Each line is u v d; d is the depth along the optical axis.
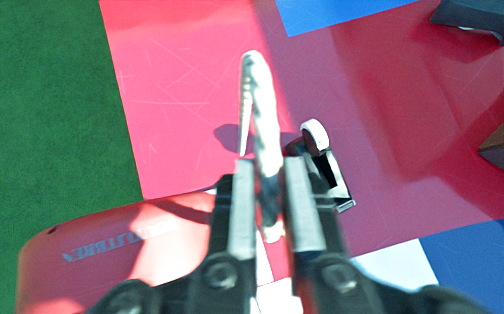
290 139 0.594
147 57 0.632
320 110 0.607
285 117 0.604
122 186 1.482
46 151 1.520
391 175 0.579
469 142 0.594
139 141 0.592
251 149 0.589
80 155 1.516
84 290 0.126
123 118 1.559
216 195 0.085
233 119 0.603
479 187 0.575
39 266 0.134
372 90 0.617
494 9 0.581
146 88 0.617
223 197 0.085
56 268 0.130
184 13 0.655
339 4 0.661
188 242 0.145
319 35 0.644
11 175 1.493
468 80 0.622
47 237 0.137
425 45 0.639
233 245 0.066
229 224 0.076
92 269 0.128
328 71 0.626
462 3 0.585
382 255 0.547
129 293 0.056
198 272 0.060
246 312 0.053
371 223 0.559
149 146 0.590
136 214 0.138
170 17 0.653
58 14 1.688
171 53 0.634
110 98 1.583
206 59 0.632
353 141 0.593
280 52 0.636
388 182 0.576
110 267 0.128
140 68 0.626
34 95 1.584
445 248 0.551
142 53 0.634
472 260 0.547
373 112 0.607
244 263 0.061
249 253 0.066
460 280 0.540
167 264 0.136
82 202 1.465
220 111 0.607
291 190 0.080
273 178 0.088
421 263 0.545
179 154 0.587
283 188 0.085
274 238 0.109
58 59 1.630
